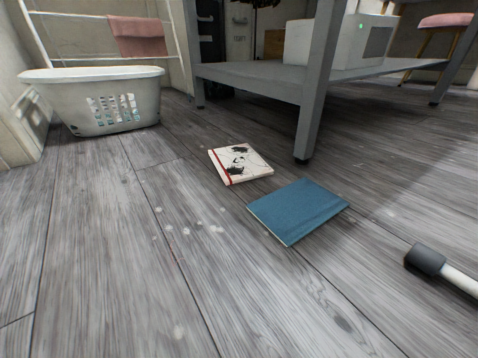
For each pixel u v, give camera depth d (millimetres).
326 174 595
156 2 1419
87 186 547
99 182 563
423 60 1097
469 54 1683
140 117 882
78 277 338
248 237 405
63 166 634
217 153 677
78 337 272
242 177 558
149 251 378
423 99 1337
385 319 288
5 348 262
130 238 403
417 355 257
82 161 661
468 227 429
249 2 1607
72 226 430
